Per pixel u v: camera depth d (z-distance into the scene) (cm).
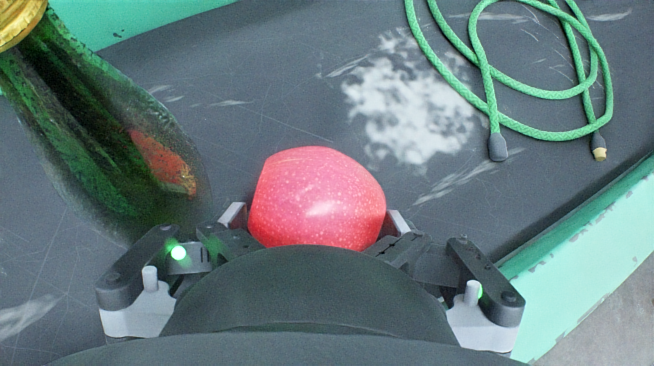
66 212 22.6
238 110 26.8
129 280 10.2
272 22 30.1
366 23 31.4
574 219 25.2
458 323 10.6
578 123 31.2
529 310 17.9
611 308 118.4
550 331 17.7
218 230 14.9
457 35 32.5
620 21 38.9
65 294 20.8
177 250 14.5
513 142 29.2
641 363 112.5
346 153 26.7
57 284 20.9
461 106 29.6
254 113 26.9
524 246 26.8
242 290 5.9
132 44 27.7
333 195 17.2
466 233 25.9
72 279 21.2
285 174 17.8
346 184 17.7
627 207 21.2
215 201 24.3
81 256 21.8
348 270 6.6
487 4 34.1
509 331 10.3
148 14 27.3
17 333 19.4
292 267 6.5
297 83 28.2
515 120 30.0
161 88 26.6
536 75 32.4
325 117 27.5
